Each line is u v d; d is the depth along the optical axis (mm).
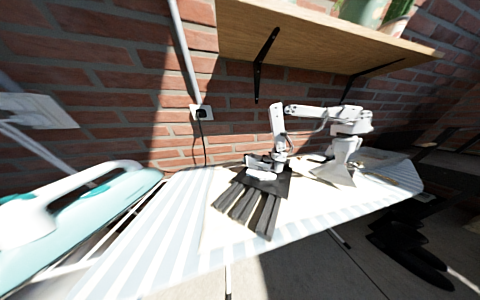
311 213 197
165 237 161
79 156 357
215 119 406
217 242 152
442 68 576
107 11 225
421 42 456
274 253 602
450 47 515
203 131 420
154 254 141
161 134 385
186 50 266
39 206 140
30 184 364
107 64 264
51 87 261
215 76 335
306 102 472
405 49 283
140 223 183
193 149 450
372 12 223
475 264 549
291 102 452
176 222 184
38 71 242
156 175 318
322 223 180
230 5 168
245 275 519
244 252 143
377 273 521
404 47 276
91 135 334
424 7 383
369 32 234
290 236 161
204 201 230
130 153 393
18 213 127
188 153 454
